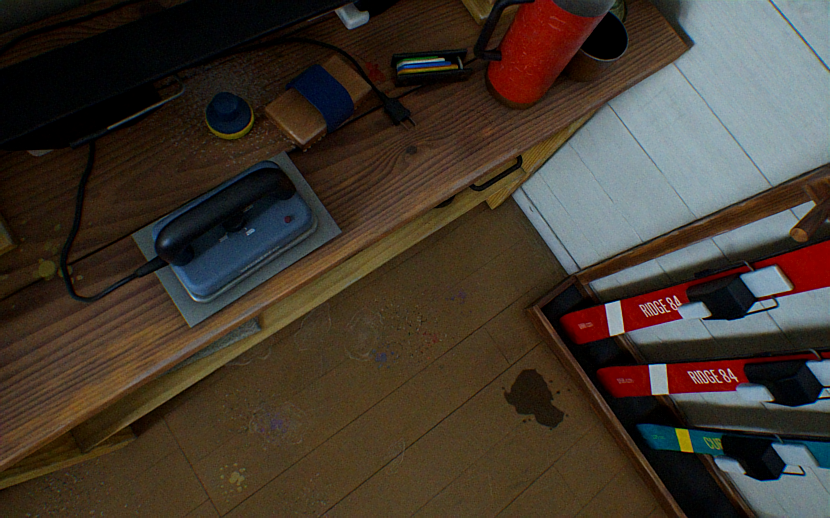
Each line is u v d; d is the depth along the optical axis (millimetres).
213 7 534
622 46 739
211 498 1224
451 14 764
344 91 620
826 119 758
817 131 778
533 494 1394
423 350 1447
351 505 1288
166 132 615
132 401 992
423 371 1429
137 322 545
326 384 1362
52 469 872
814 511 1237
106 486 1184
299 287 614
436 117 704
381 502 1305
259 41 679
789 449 1004
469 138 706
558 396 1493
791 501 1291
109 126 496
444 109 711
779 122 820
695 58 884
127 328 541
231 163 621
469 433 1406
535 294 1574
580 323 1445
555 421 1466
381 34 726
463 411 1420
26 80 468
